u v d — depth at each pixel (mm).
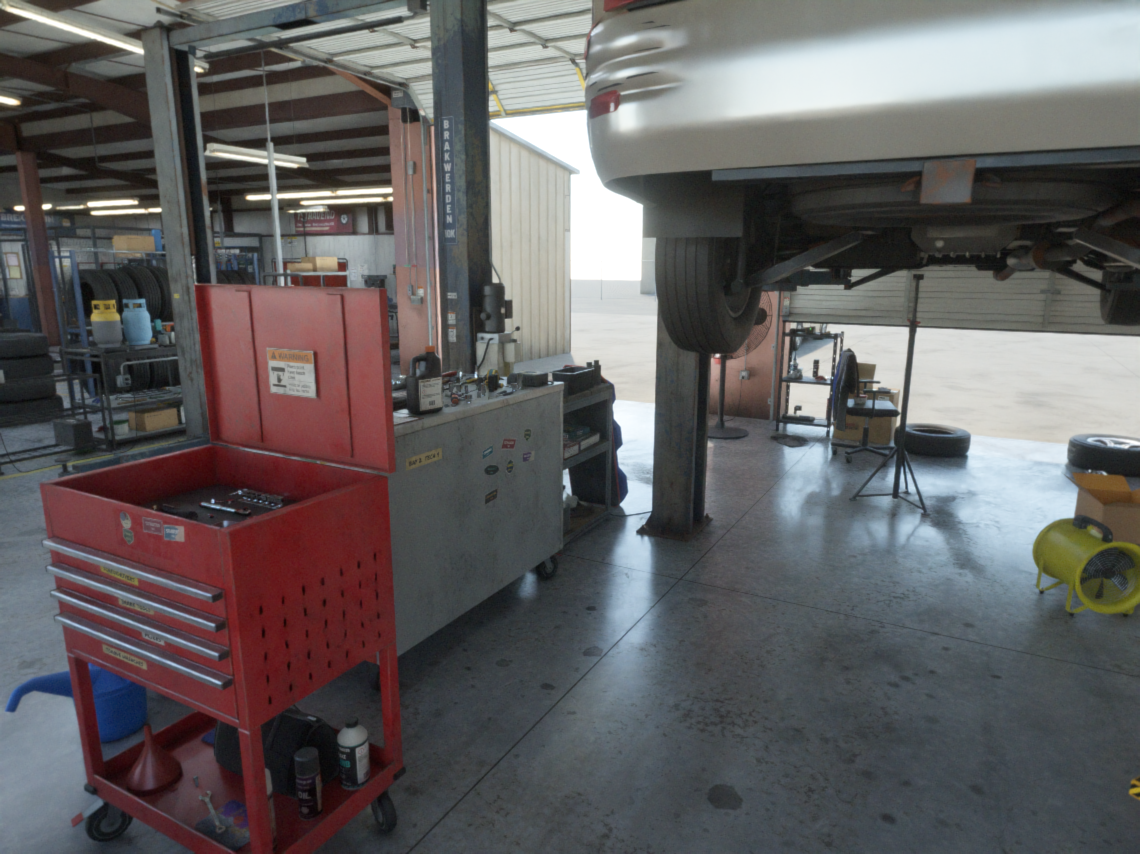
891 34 1419
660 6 1673
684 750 2691
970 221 2057
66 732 2769
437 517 3113
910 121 1446
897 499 5625
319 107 10786
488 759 2634
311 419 2252
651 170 1767
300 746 2169
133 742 2714
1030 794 2478
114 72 11443
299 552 1848
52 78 10750
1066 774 2577
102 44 10072
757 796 2459
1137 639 3521
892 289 7618
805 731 2806
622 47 1724
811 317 8054
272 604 1792
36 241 15090
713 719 2876
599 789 2487
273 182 8121
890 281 7614
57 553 2035
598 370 4844
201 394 6961
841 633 3559
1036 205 1559
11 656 3300
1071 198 1548
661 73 1669
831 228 2961
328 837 2053
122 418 8357
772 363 8376
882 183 1623
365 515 2039
